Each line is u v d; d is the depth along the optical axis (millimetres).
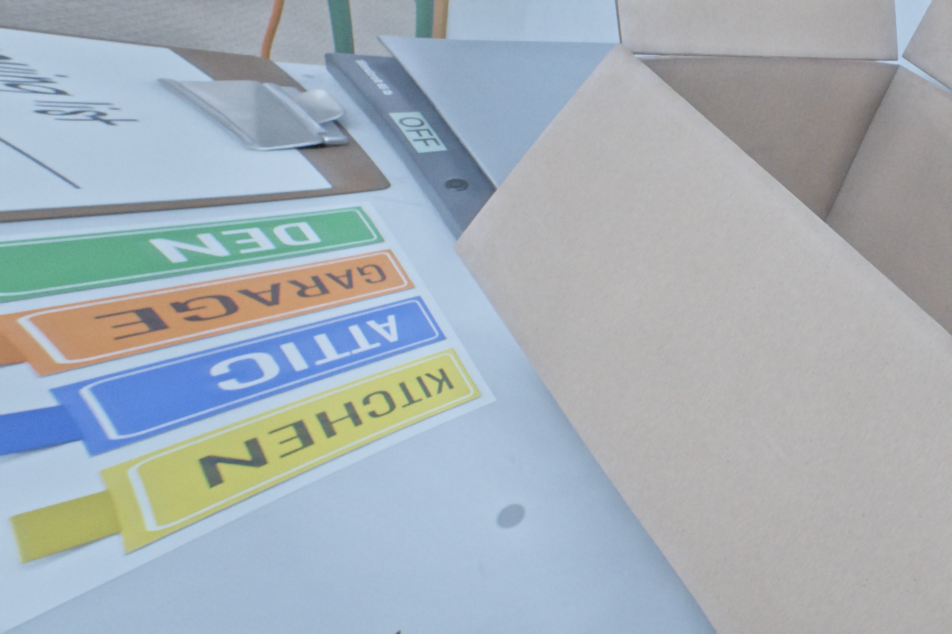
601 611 346
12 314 407
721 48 392
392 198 531
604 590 354
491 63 692
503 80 673
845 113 549
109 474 355
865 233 623
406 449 376
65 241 441
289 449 364
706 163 289
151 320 408
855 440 232
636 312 278
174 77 570
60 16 1671
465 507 362
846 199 630
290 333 411
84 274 426
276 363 396
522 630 331
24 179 469
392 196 533
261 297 427
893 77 570
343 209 500
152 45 597
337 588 330
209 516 346
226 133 532
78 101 528
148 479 354
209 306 418
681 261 278
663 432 257
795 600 222
